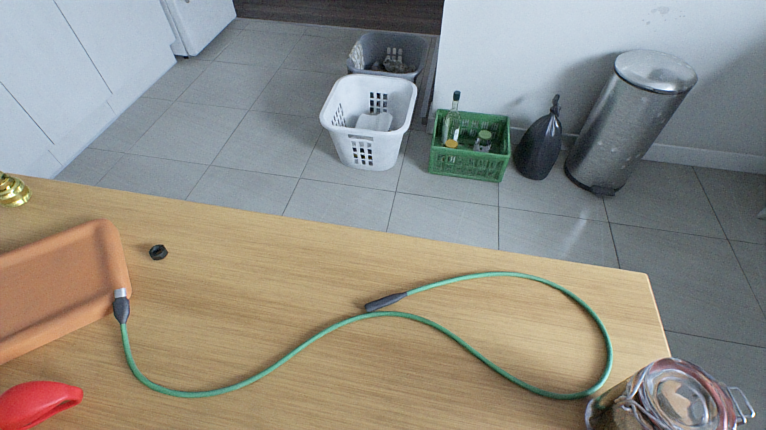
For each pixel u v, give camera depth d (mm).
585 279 394
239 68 2385
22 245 424
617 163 1544
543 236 1533
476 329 360
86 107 1801
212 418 311
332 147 1892
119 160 1835
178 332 359
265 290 387
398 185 1721
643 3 1353
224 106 2122
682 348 1239
